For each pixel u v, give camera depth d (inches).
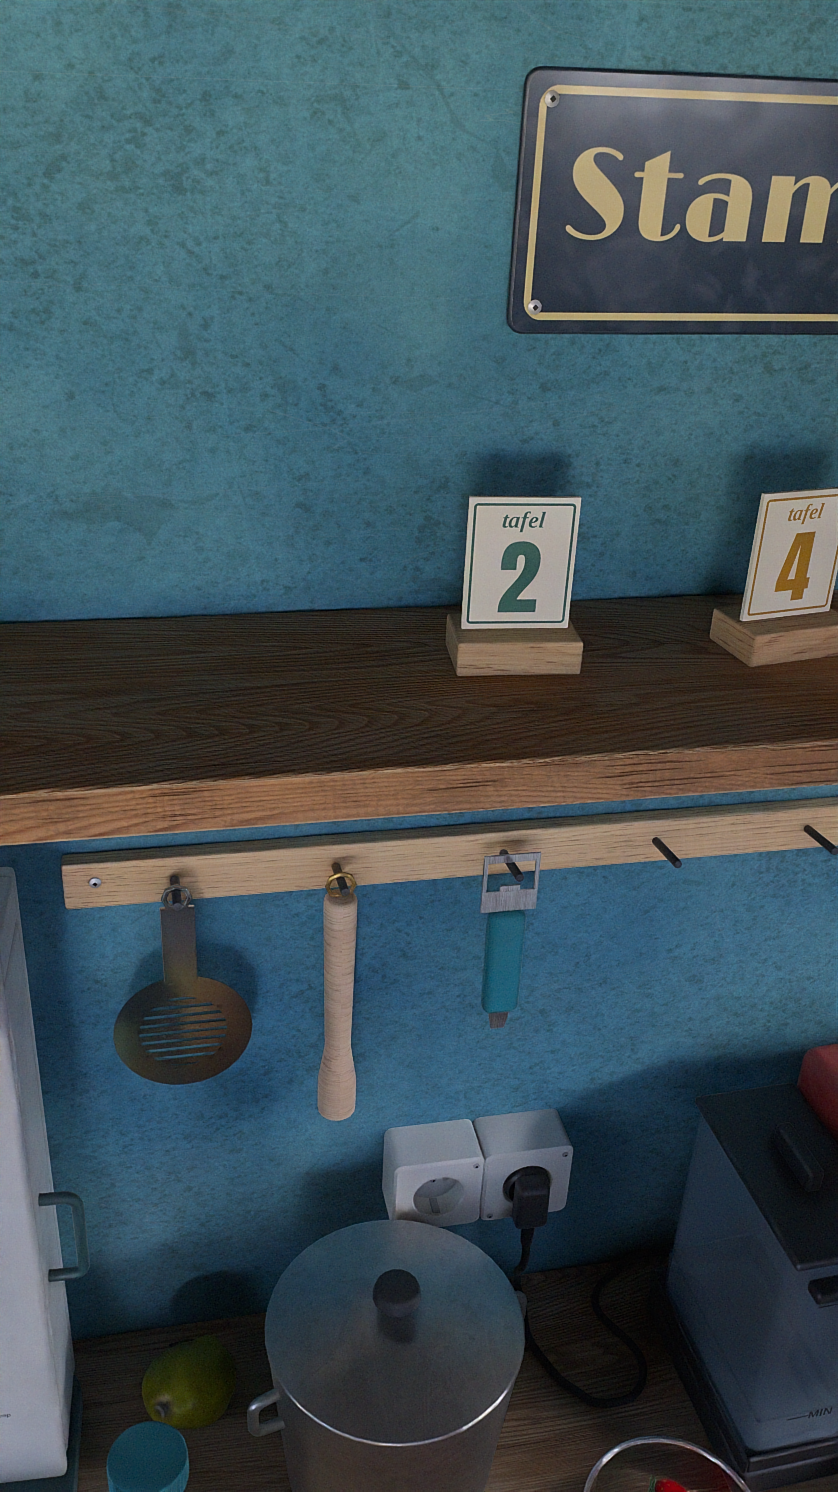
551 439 30.37
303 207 26.88
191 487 29.17
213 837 33.61
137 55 24.99
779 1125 36.45
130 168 25.89
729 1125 37.33
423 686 27.70
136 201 26.19
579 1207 43.30
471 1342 34.42
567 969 38.22
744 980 39.90
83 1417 38.88
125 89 25.22
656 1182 43.49
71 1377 37.93
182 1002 33.95
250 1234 40.74
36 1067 33.10
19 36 24.45
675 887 37.58
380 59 25.88
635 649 29.88
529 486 30.81
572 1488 37.60
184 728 25.58
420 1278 35.91
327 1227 41.30
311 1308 35.16
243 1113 38.30
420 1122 39.95
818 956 40.06
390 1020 37.76
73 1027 35.57
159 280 26.98
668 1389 40.51
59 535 29.08
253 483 29.42
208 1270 41.12
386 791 24.70
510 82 26.56
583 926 37.57
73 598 29.83
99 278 26.73
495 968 35.32
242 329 27.78
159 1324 41.83
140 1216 39.42
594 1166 42.49
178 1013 34.08
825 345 30.66
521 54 26.36
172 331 27.51
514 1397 40.05
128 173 25.92
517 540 27.70
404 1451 32.35
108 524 29.19
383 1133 39.85
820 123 27.99
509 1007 36.07
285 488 29.63
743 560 32.94
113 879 32.86
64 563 29.40
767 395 30.95
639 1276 44.20
